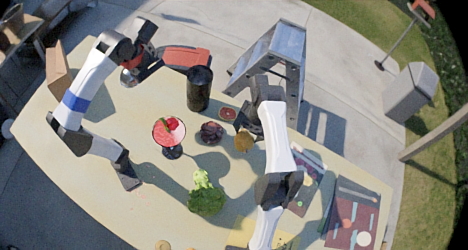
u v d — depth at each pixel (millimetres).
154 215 781
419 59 3184
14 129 806
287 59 1190
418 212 1695
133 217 764
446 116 2584
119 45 426
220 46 2224
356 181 944
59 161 797
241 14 2539
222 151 927
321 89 2173
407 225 1614
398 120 2148
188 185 849
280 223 828
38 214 1273
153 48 603
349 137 1972
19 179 1343
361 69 2473
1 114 1338
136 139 897
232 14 2514
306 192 892
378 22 3351
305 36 1406
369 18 3270
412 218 1675
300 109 2017
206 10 2490
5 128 1348
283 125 540
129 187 800
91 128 886
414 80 1663
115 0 2461
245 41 2311
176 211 800
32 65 1857
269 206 560
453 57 2554
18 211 1224
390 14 3913
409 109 1925
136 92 992
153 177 842
